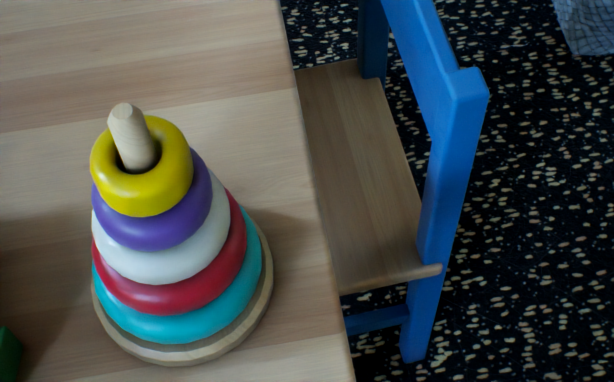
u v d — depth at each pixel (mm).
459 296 1086
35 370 534
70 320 551
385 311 925
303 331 541
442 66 626
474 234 1132
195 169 455
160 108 639
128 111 400
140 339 523
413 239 819
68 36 681
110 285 488
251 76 652
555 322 1063
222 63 660
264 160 611
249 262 519
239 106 638
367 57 893
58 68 664
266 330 542
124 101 644
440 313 1075
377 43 877
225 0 695
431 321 935
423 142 1213
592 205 1149
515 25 1323
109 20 688
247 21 682
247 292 515
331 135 887
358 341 1059
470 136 626
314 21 1343
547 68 1276
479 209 1152
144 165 426
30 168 615
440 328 1064
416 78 702
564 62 1281
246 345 538
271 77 651
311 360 531
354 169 864
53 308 556
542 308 1073
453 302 1082
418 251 809
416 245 813
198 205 448
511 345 1049
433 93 657
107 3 698
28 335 547
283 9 1359
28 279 568
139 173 431
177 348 519
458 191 694
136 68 661
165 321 500
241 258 501
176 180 425
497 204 1155
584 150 1196
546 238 1125
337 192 850
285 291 556
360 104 907
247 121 630
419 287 849
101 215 447
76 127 633
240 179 603
